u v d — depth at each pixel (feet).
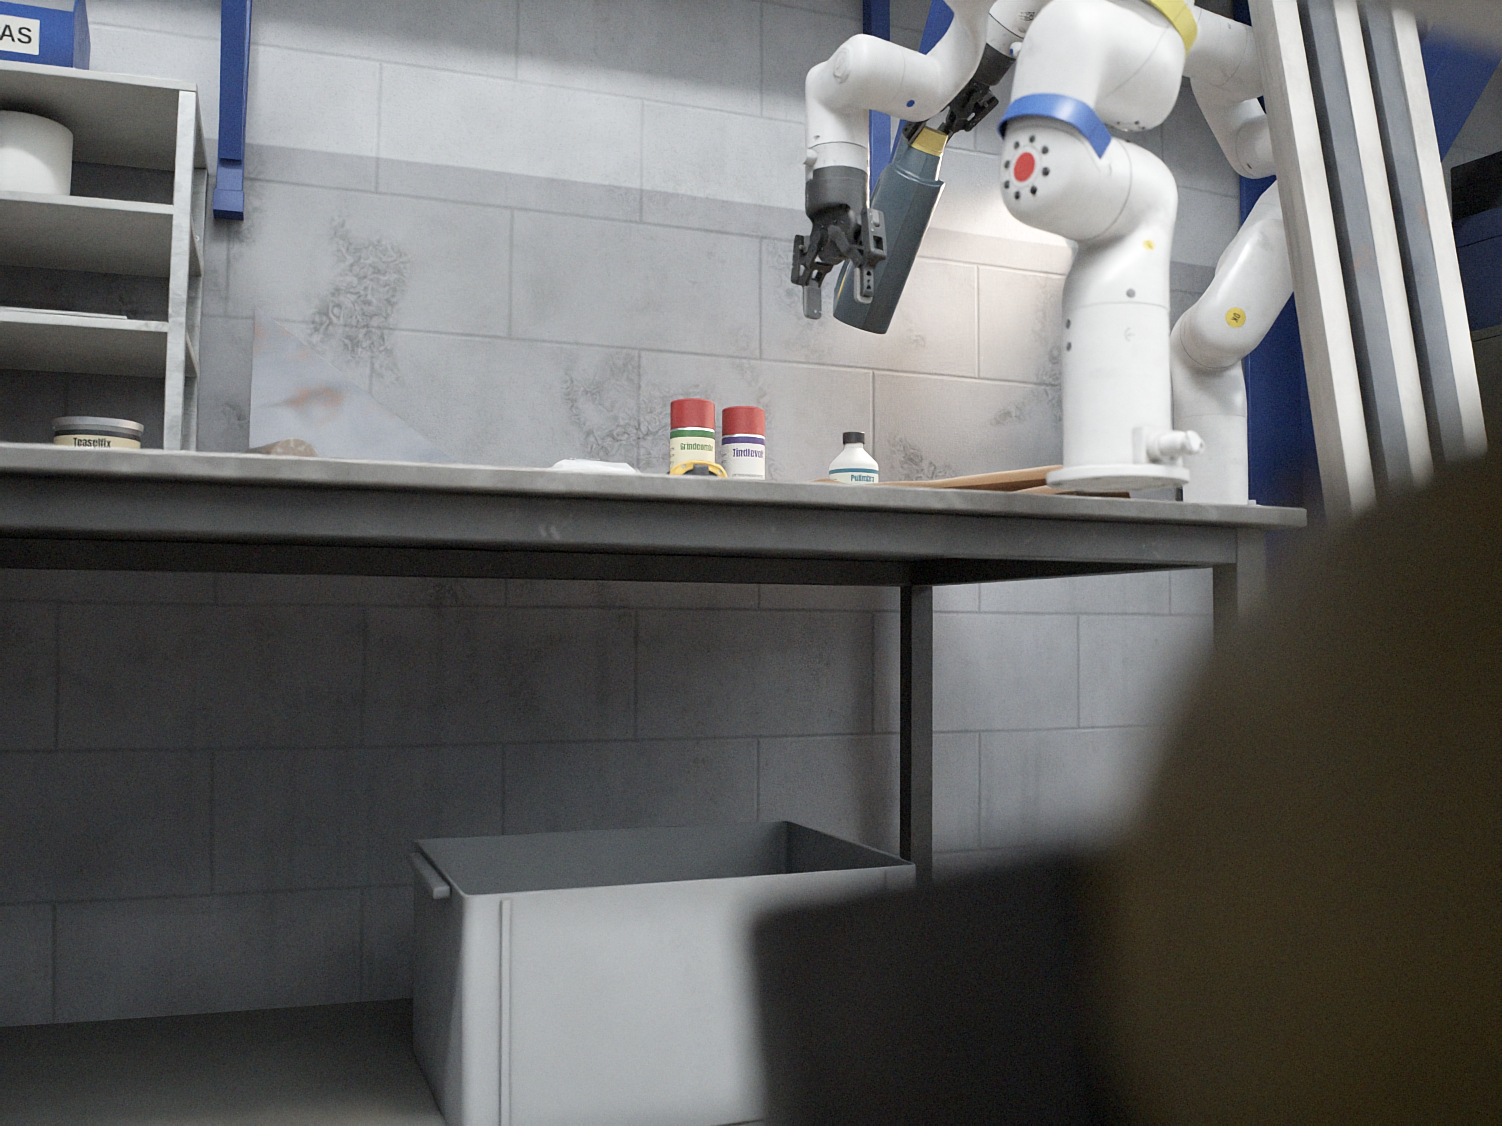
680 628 6.470
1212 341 5.280
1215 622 0.305
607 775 6.304
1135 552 4.235
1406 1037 0.209
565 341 6.322
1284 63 4.815
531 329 6.265
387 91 6.062
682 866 5.502
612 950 4.168
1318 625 0.247
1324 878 0.230
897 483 5.001
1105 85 3.519
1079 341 3.696
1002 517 4.061
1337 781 0.230
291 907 5.757
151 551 5.383
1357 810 0.224
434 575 5.803
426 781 5.995
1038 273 7.319
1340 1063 0.223
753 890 4.368
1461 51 6.638
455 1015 4.109
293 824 5.777
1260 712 0.251
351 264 5.972
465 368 6.143
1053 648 7.245
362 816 5.886
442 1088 4.333
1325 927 0.228
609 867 5.377
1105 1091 0.343
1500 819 0.197
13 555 5.191
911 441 6.979
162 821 5.581
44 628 5.445
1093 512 4.064
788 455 6.719
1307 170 4.742
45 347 5.008
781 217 6.764
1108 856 0.336
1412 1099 0.208
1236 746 0.257
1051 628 7.245
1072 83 3.466
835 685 6.758
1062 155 3.494
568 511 3.566
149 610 5.600
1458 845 0.204
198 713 5.654
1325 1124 0.227
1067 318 3.751
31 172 4.844
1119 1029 0.309
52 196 4.644
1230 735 0.260
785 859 5.674
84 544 5.290
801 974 0.458
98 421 4.990
